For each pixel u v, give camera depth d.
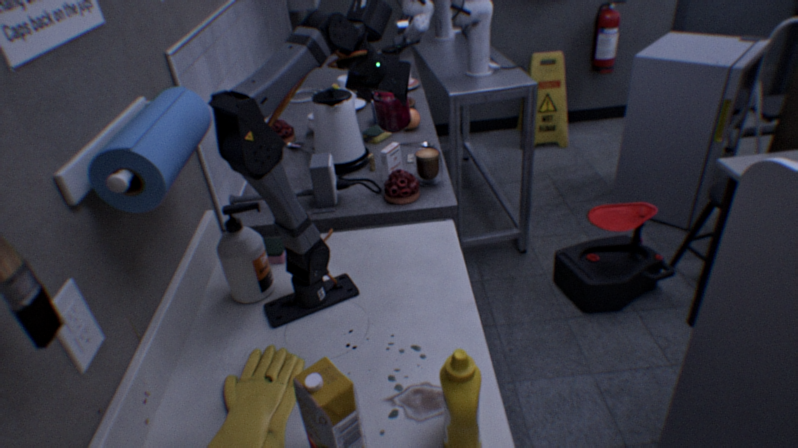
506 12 3.489
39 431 0.631
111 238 0.830
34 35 0.695
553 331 2.168
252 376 0.907
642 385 1.908
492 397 0.847
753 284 0.950
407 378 0.894
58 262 0.697
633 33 3.617
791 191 0.837
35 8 0.703
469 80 2.250
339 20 0.869
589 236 2.708
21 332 0.618
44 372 0.650
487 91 2.138
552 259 2.573
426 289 1.087
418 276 1.126
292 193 0.912
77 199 0.733
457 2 2.101
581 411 1.837
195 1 1.331
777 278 0.896
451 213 1.377
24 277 0.538
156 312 0.944
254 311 1.075
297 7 2.696
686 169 2.528
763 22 3.707
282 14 2.483
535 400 1.892
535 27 3.554
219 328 1.040
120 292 0.840
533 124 2.252
